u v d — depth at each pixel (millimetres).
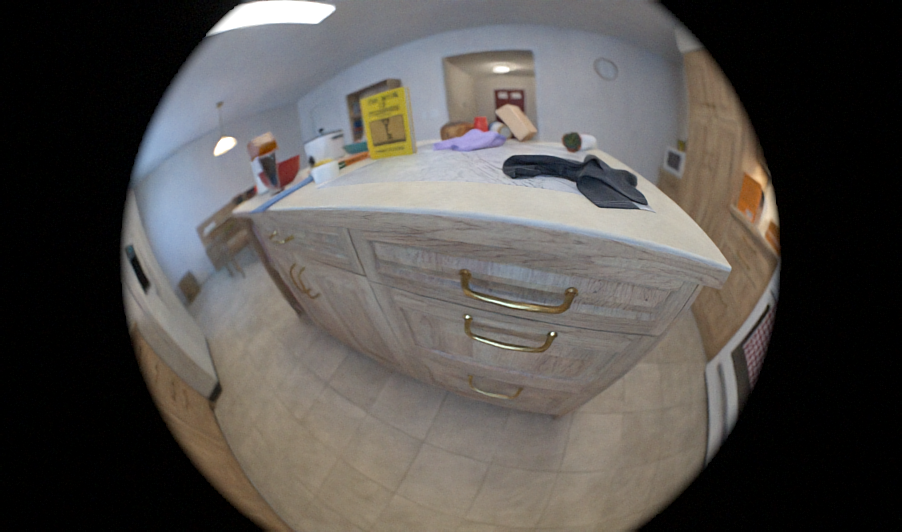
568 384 415
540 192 254
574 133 514
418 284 376
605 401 640
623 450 391
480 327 385
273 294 1474
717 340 387
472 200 243
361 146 873
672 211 204
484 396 673
